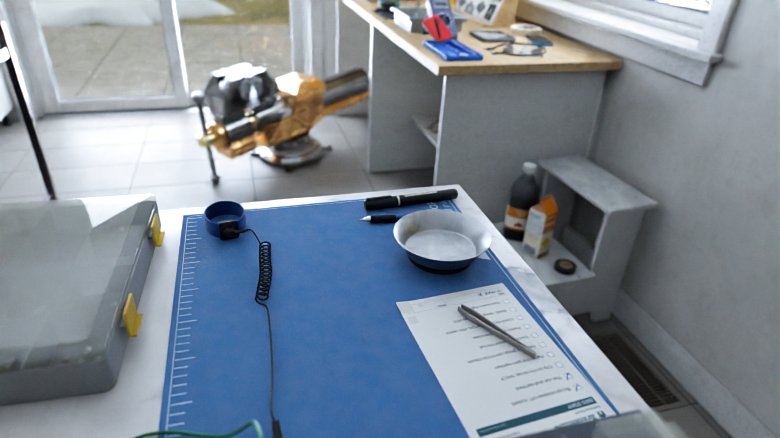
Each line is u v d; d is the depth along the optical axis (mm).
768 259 1372
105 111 3591
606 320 1944
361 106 3735
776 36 1294
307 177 2868
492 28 2229
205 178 2806
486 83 1773
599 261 1768
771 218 1353
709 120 1503
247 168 2934
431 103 2849
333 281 568
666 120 1655
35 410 412
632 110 1794
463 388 446
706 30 1469
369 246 630
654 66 1663
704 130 1523
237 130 2655
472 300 548
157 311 517
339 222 675
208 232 640
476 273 591
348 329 504
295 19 3655
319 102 3002
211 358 464
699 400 1625
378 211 704
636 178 1808
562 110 1907
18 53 3245
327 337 493
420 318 521
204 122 2569
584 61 1776
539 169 2013
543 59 1776
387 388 443
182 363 458
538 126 1914
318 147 3056
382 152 2918
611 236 1725
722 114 1461
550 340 502
